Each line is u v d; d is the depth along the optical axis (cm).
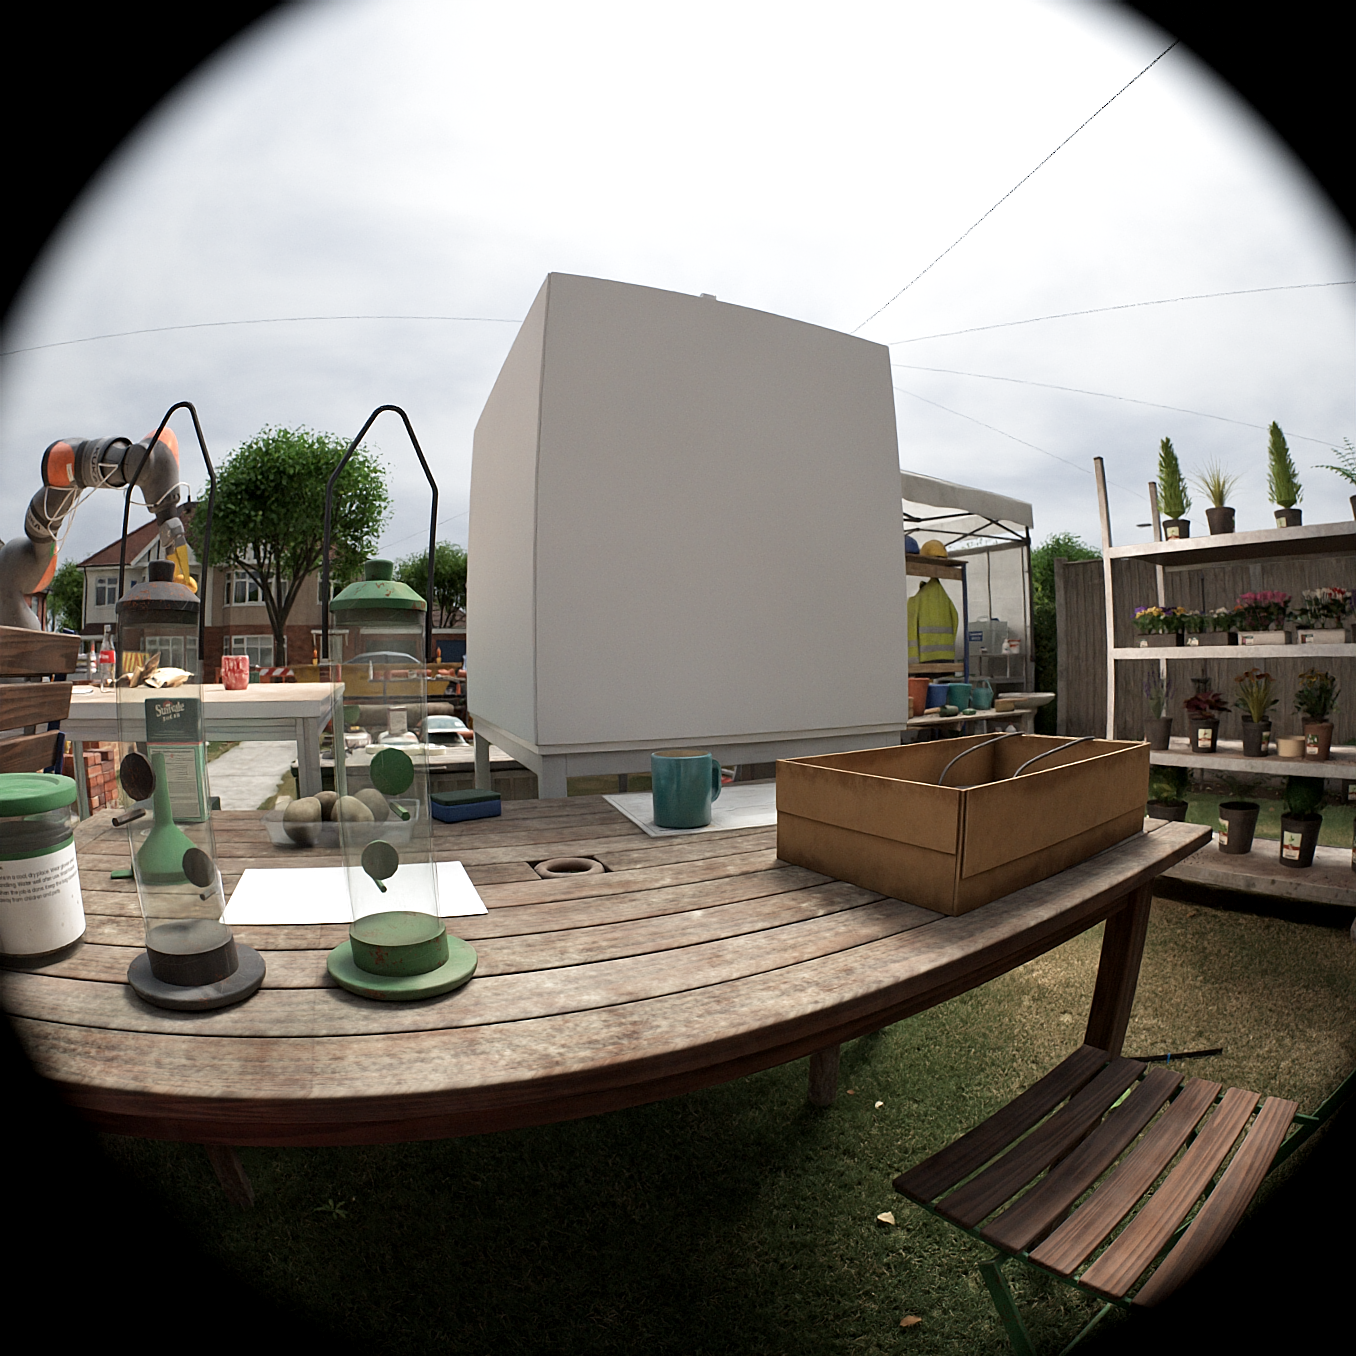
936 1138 111.3
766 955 49.3
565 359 126.4
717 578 140.4
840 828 67.2
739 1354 59.4
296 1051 30.0
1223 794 382.5
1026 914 52.7
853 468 155.6
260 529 1515.1
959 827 54.2
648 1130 120.5
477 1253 78.0
